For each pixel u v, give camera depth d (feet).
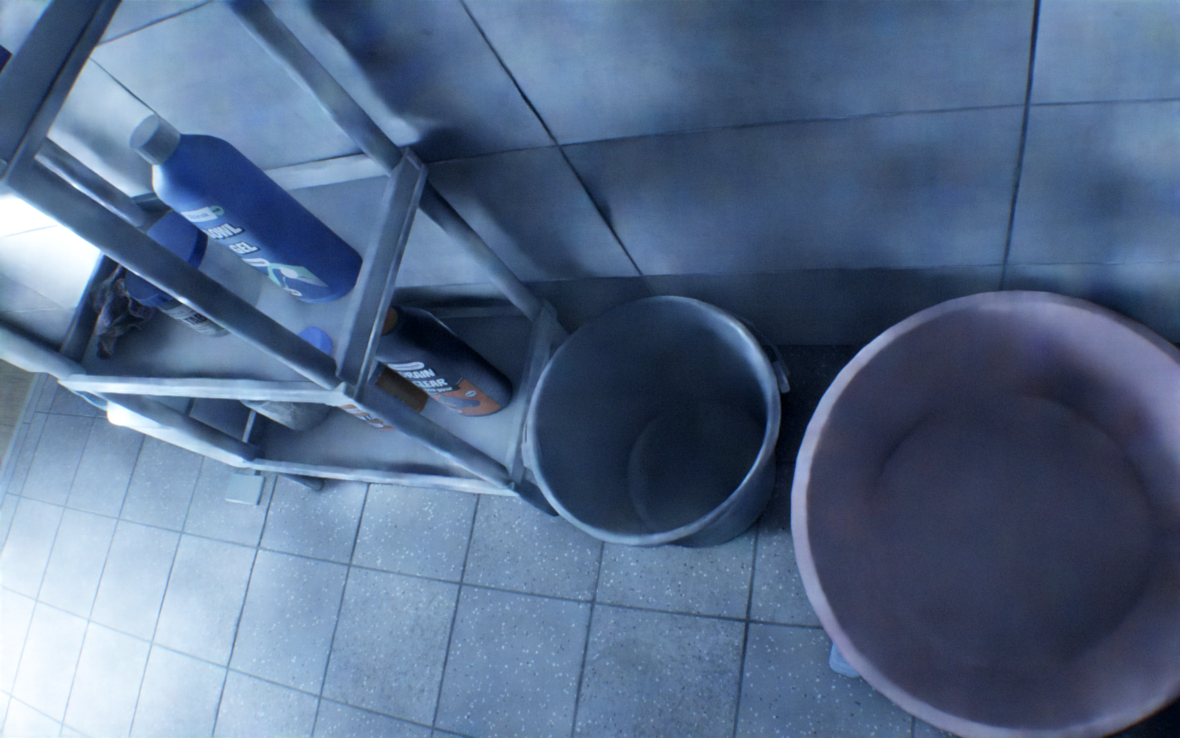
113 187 2.867
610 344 2.979
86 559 4.504
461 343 2.904
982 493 2.144
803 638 2.860
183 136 1.845
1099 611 1.890
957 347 2.116
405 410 2.409
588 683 3.088
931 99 1.866
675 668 2.989
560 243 2.880
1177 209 2.028
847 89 1.897
